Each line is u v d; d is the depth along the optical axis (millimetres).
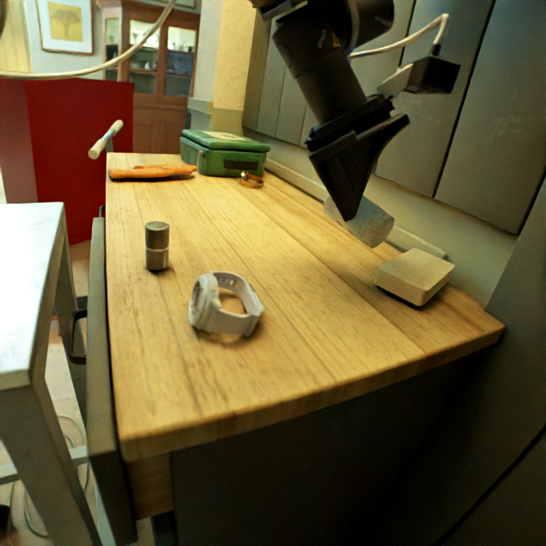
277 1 285
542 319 321
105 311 327
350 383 253
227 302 322
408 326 330
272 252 442
